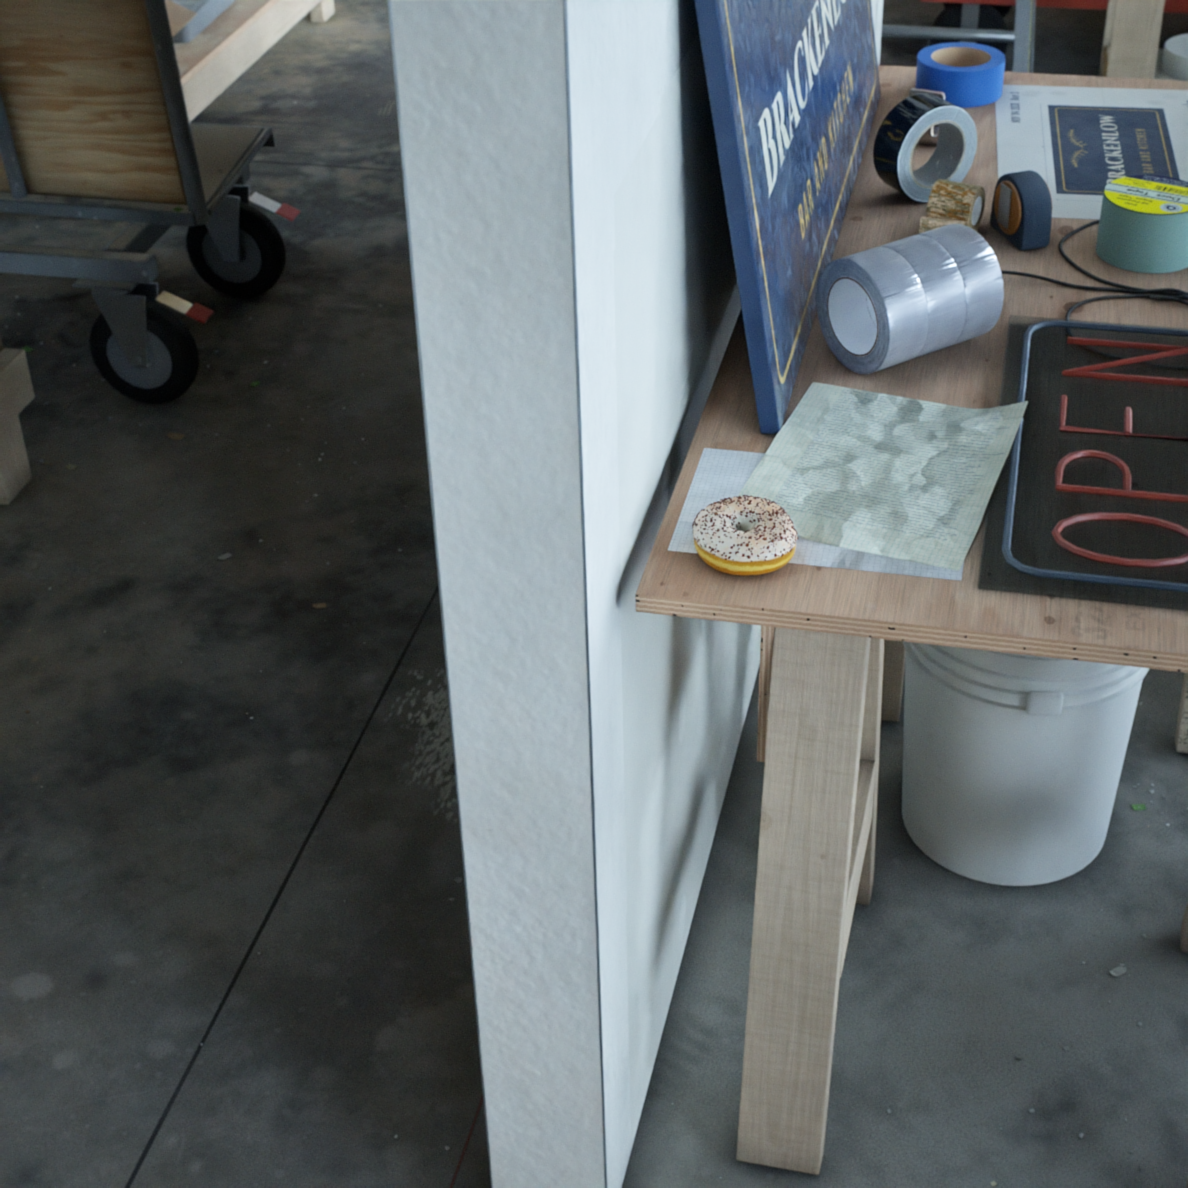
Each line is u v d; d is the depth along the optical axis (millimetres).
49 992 2298
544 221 1343
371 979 2302
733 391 1905
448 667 1592
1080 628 1563
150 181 3446
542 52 1274
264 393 3511
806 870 1918
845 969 2296
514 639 1559
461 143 1324
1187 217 2067
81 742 2689
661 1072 2173
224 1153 2095
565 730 1602
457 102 1307
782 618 1600
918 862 2445
